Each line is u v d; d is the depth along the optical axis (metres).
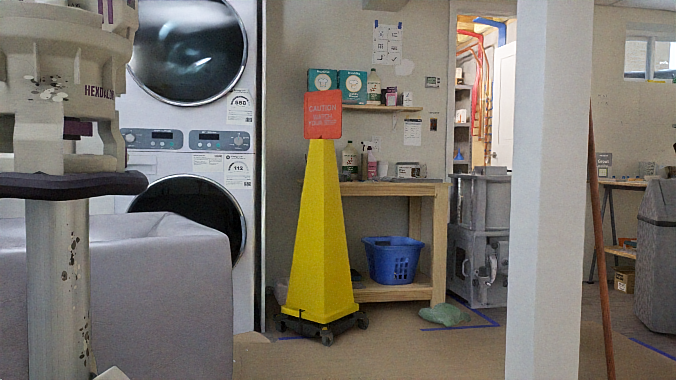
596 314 3.050
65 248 0.604
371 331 2.695
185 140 2.458
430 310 2.984
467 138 5.749
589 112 1.569
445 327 2.773
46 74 0.551
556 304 1.511
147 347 1.267
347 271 2.660
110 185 0.570
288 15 3.337
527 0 1.538
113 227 1.755
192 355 1.329
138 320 1.251
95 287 1.196
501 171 3.254
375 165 3.416
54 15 0.533
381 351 2.415
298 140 3.402
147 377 1.272
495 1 3.618
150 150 2.429
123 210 2.424
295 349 2.427
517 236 1.593
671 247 2.658
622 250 3.592
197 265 1.323
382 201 3.545
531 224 1.516
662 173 3.984
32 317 0.612
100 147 3.160
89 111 0.585
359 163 3.495
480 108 5.288
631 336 2.671
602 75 3.825
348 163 3.360
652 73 4.149
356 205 3.509
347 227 3.507
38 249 0.594
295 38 3.355
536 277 1.493
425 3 3.516
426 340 2.570
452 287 3.417
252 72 2.498
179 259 1.298
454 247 3.407
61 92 0.560
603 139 3.861
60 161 0.554
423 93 3.554
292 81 3.369
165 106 2.429
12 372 1.117
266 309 3.060
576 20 1.465
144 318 1.258
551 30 1.451
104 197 2.592
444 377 2.134
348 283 2.662
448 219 3.636
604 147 3.867
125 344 1.239
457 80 5.619
